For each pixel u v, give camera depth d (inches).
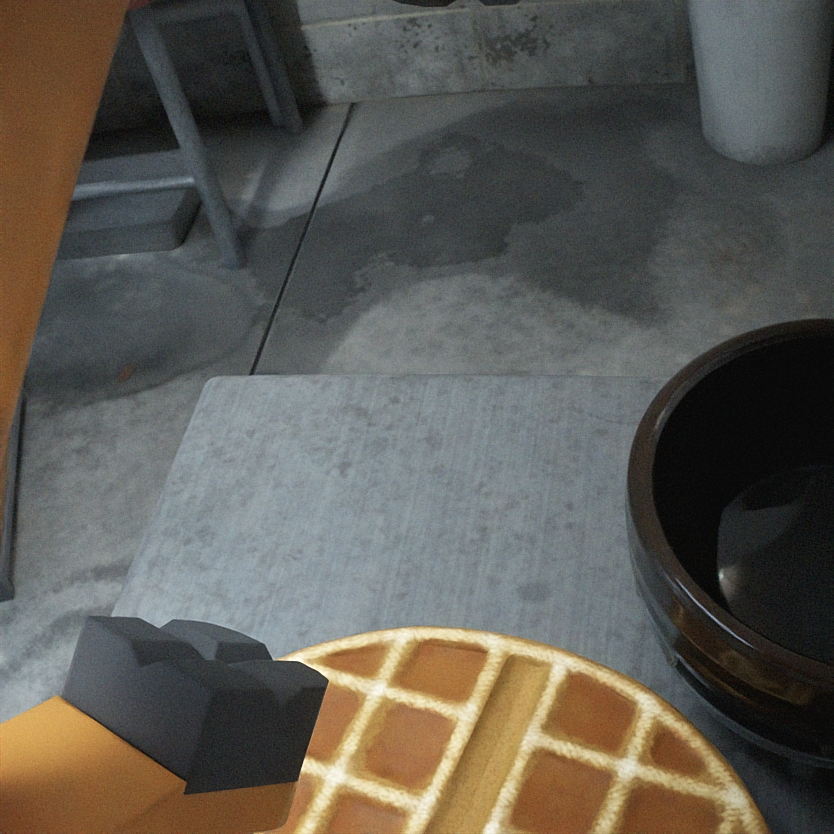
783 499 11.22
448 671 10.59
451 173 76.36
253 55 83.31
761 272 60.42
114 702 3.70
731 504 11.29
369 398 15.46
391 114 84.09
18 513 68.73
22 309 2.09
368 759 10.31
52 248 2.11
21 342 2.12
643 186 68.77
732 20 58.45
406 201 75.87
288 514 14.62
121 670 3.69
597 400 14.03
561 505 13.20
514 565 12.91
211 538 14.81
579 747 9.55
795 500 11.18
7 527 66.10
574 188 70.90
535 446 13.91
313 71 85.76
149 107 94.07
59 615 62.27
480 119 79.76
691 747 9.15
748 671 8.43
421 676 10.65
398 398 15.27
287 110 84.89
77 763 3.55
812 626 10.45
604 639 11.88
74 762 3.55
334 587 13.63
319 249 75.50
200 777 3.45
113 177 88.82
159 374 72.57
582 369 60.49
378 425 15.07
